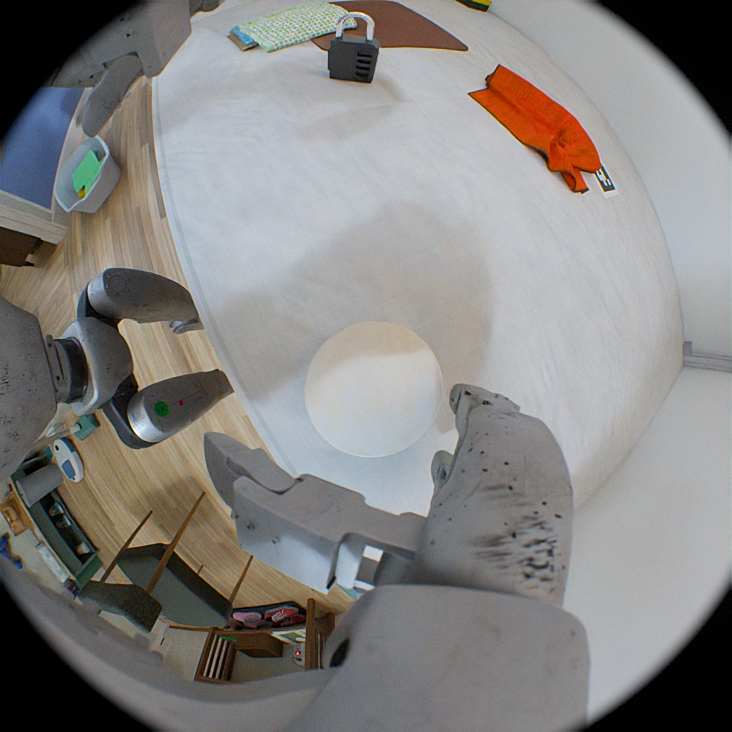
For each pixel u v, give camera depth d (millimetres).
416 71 182
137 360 890
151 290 355
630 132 188
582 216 228
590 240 232
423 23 159
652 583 82
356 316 207
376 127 189
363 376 173
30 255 612
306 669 603
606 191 232
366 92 181
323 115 181
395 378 176
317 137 184
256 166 180
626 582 117
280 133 178
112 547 926
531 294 226
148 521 959
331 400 172
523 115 195
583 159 196
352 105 182
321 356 169
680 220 201
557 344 236
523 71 193
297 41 149
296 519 54
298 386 207
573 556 215
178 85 140
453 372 222
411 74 182
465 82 190
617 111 176
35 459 628
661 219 255
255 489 62
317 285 200
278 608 1091
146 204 807
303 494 66
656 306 269
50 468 730
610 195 234
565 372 241
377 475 224
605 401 259
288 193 188
